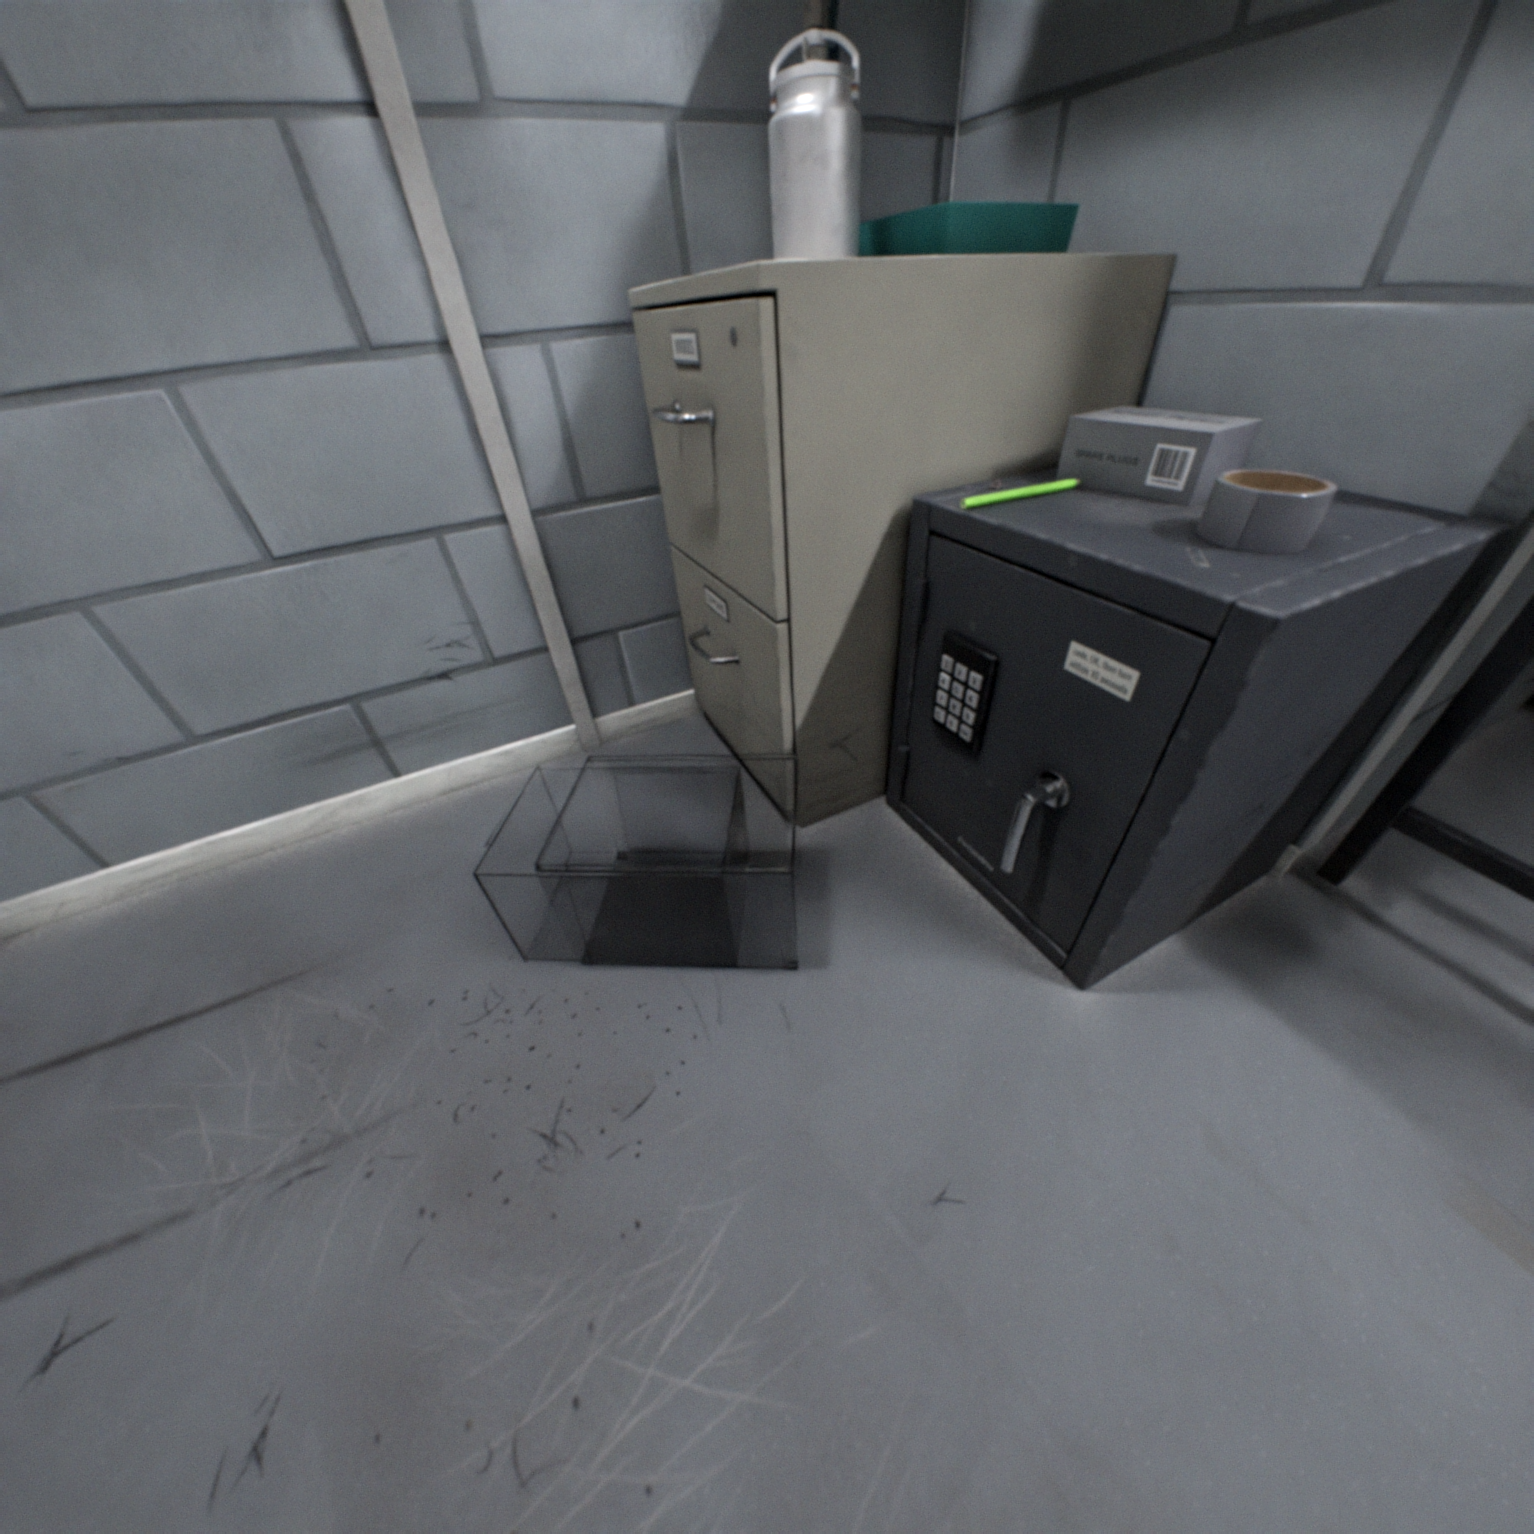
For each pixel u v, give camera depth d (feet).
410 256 2.279
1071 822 2.114
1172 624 1.560
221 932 2.861
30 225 1.803
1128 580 1.607
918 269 1.862
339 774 3.288
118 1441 1.487
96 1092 2.252
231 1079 2.274
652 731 4.026
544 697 3.607
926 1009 2.356
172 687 2.703
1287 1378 1.478
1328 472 2.098
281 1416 1.525
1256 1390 1.466
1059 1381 1.511
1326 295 1.934
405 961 2.673
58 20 1.608
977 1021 2.304
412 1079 2.245
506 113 2.175
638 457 3.092
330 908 2.946
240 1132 2.115
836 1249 1.768
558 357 2.693
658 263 2.660
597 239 2.514
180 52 1.750
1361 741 2.241
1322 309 1.952
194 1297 1.735
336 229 2.144
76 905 2.977
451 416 2.633
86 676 2.530
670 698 3.980
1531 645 1.888
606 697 3.802
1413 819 2.356
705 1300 1.690
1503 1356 1.465
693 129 2.444
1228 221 2.088
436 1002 2.501
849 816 3.258
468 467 2.772
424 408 2.572
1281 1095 2.018
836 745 2.955
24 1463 1.451
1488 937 2.434
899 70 2.636
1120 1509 1.330
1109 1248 1.725
